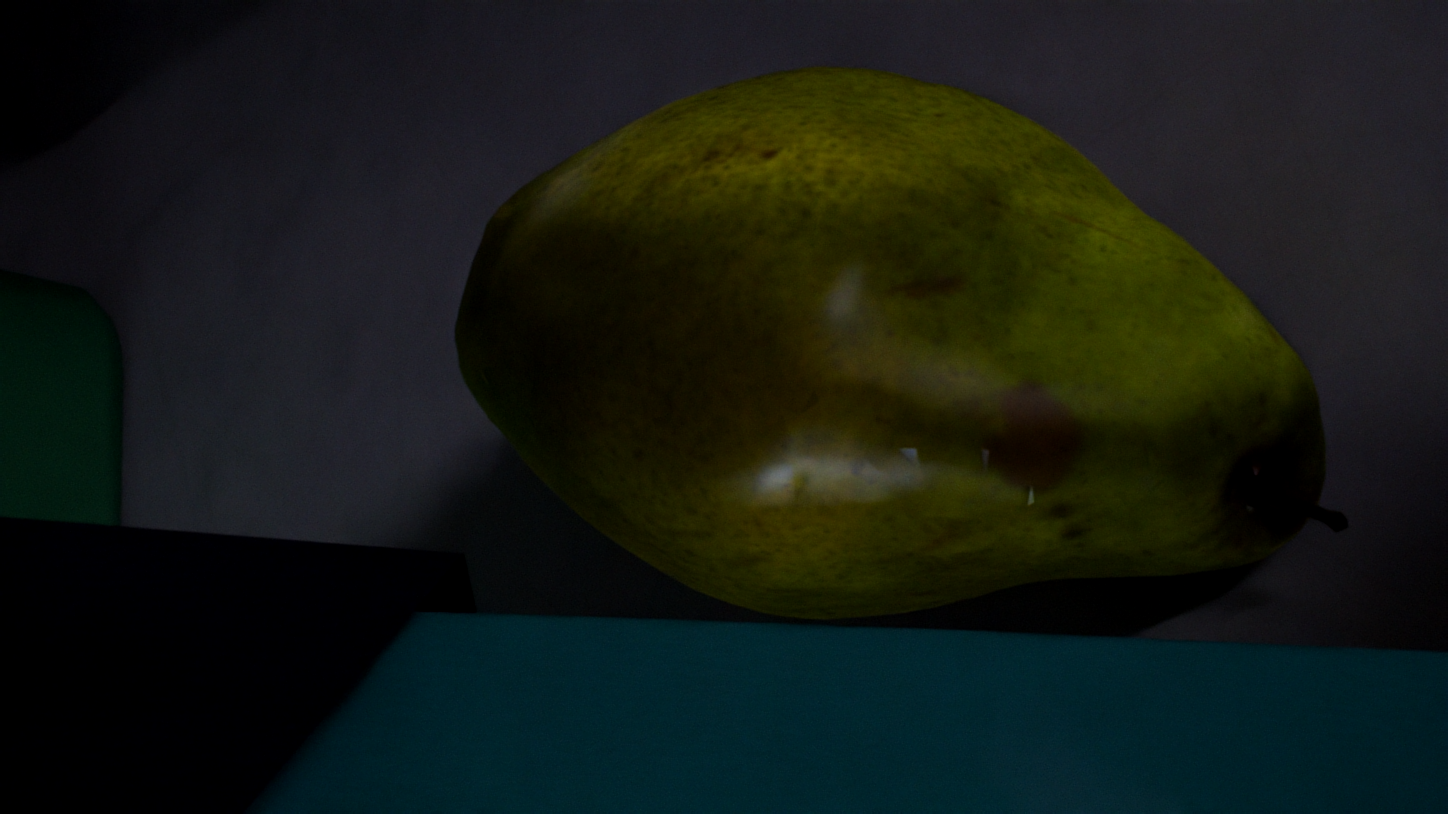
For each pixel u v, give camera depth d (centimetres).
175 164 63.3
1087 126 45.3
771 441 39.1
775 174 39.6
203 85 62.9
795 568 40.3
